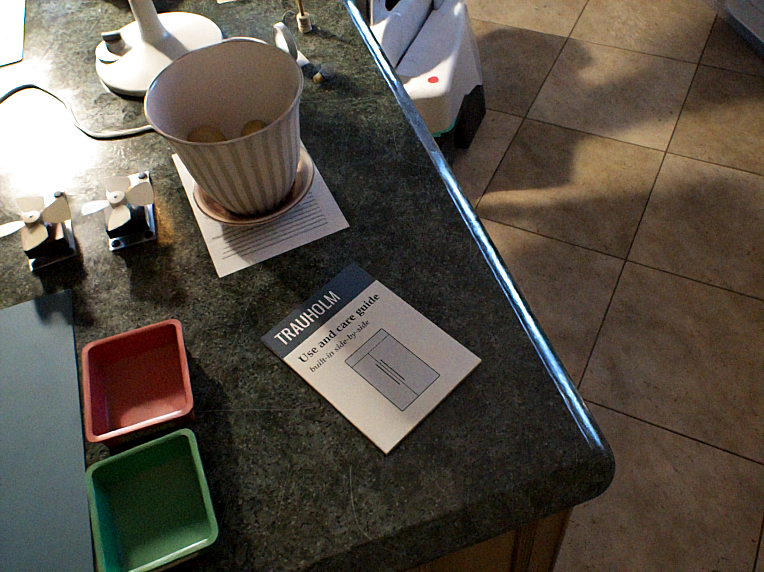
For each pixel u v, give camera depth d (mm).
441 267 898
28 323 897
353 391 798
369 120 1073
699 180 2171
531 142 2330
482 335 834
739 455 1662
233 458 769
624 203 2143
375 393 794
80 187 1040
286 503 735
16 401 831
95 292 922
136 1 1116
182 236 966
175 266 936
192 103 938
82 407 823
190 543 716
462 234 927
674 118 2338
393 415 776
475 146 2341
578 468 735
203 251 947
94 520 704
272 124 819
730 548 1541
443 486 731
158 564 673
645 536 1571
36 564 717
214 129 932
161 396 819
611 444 1702
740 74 2437
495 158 2301
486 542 842
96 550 686
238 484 751
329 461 758
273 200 940
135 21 1256
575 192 2185
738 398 1744
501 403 780
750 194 2121
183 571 703
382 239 933
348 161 1025
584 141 2312
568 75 2511
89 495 720
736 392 1753
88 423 768
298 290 896
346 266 912
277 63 911
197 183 921
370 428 770
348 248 929
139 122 1116
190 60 915
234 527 725
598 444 755
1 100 1176
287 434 781
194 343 862
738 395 1748
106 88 1174
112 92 1167
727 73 2445
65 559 717
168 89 901
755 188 2133
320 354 830
